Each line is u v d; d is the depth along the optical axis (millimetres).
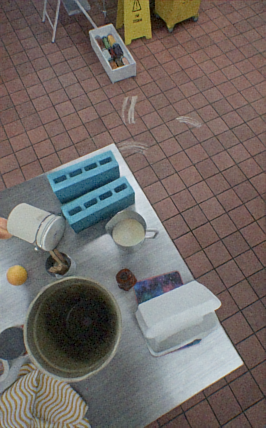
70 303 817
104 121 2224
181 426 1479
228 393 1534
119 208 939
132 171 2056
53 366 638
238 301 1714
